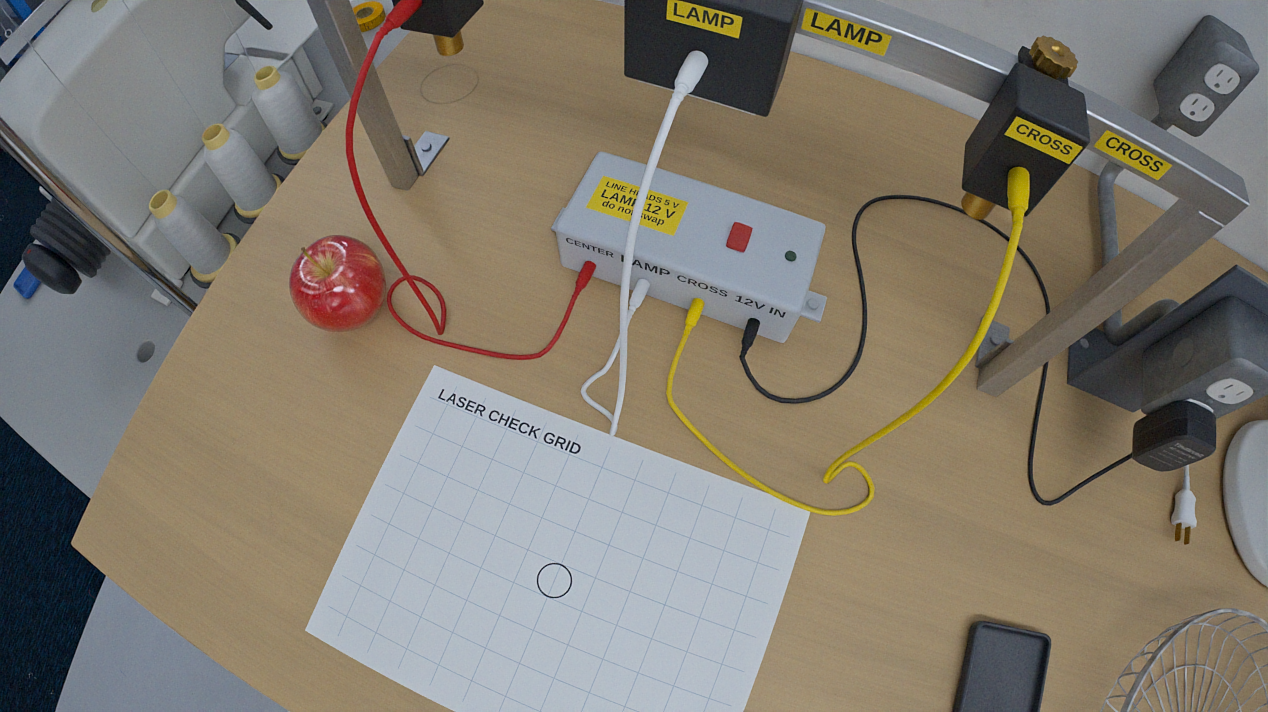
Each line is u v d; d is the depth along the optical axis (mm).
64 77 402
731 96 263
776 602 393
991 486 426
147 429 428
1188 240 244
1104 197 521
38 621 1109
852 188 533
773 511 418
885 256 505
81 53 412
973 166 244
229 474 417
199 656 1127
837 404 451
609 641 382
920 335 475
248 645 368
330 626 377
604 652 379
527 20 621
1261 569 374
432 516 411
